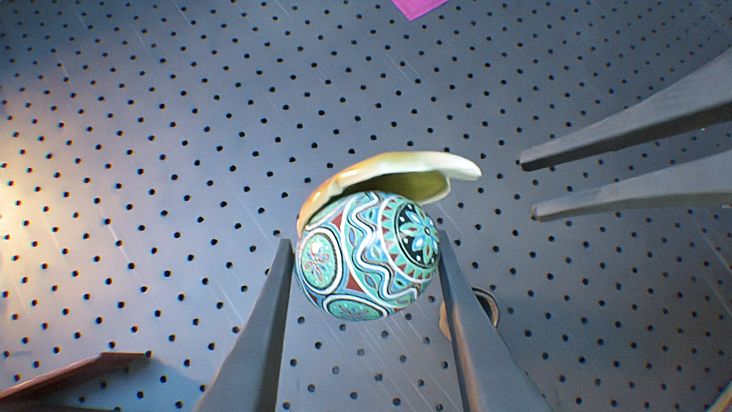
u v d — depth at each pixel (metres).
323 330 0.385
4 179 0.415
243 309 0.388
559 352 0.385
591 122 0.459
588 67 0.481
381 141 0.442
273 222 0.413
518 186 0.433
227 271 0.397
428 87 0.463
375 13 0.490
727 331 0.394
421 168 0.139
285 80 0.459
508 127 0.452
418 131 0.447
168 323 0.381
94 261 0.394
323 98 0.454
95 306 0.382
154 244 0.402
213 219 0.412
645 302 0.401
